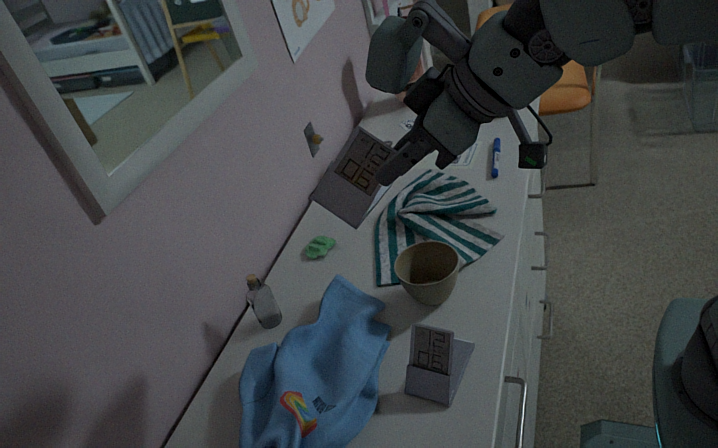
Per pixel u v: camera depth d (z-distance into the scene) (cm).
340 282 88.6
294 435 64.9
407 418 70.3
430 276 88.3
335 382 73.5
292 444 63.8
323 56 127.5
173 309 80.9
